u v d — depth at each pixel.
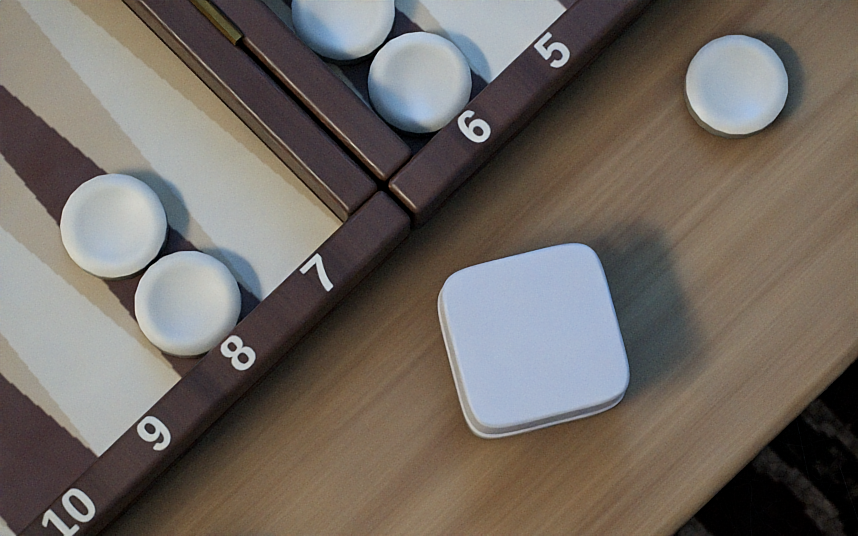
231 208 0.567
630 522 0.564
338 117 0.553
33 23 0.574
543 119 0.581
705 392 0.570
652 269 0.575
